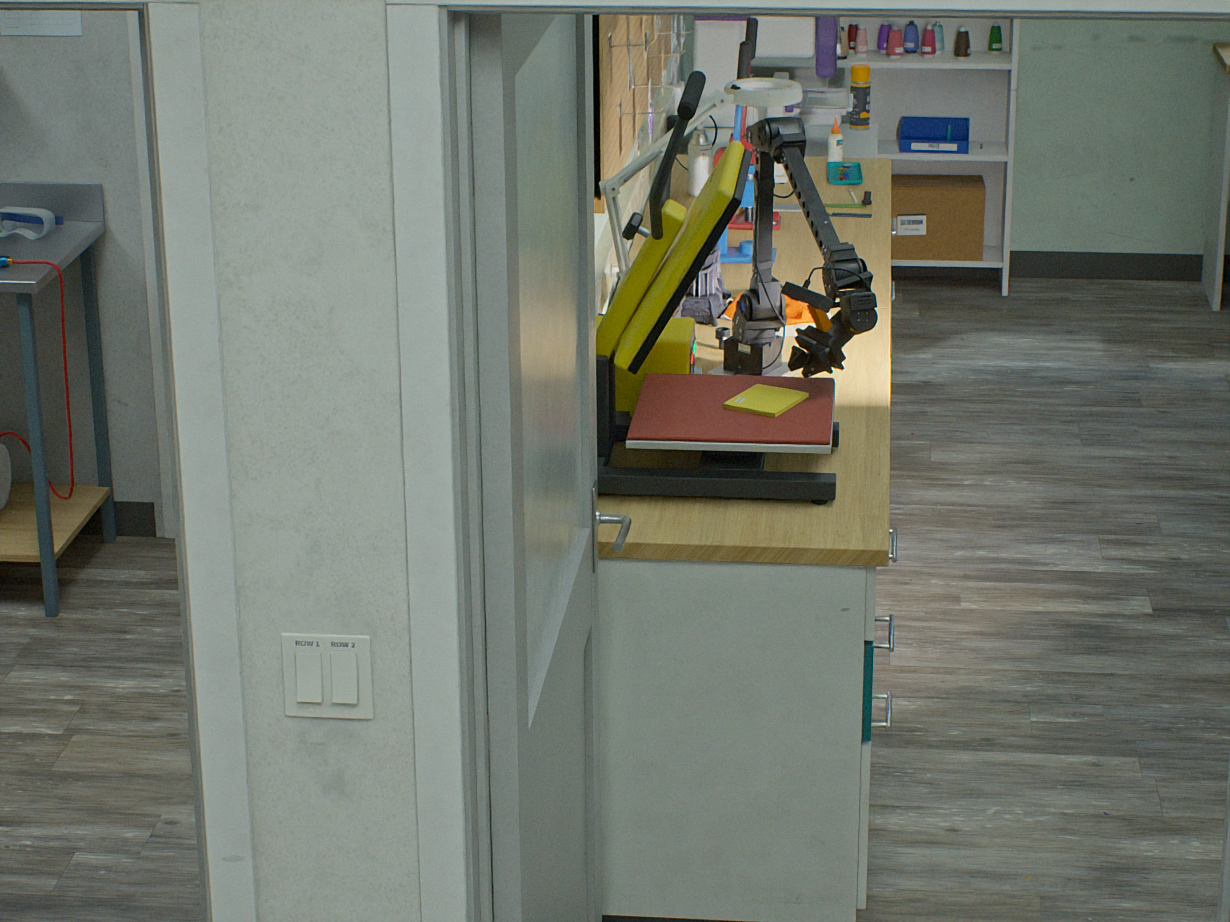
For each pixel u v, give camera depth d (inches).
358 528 125.70
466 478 125.84
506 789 135.26
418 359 121.81
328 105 118.50
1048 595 257.99
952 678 239.81
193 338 122.73
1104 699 235.16
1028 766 222.74
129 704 236.68
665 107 277.95
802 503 187.88
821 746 186.05
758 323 212.07
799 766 186.80
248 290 122.07
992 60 348.75
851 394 211.14
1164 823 212.73
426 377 122.08
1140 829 211.81
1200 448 298.13
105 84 259.08
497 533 130.26
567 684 156.02
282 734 130.11
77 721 233.44
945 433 303.98
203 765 130.71
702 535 182.19
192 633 128.21
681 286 181.81
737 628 183.58
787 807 188.06
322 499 125.38
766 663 184.27
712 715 186.18
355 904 133.07
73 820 215.58
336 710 129.05
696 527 183.65
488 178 123.88
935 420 308.40
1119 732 228.75
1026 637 248.38
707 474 188.12
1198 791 217.99
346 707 128.93
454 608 126.09
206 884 133.67
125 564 268.62
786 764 186.86
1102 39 353.08
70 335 268.95
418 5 116.00
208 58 118.36
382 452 124.17
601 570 183.22
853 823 187.90
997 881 204.04
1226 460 294.24
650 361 200.17
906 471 292.01
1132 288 360.25
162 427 270.87
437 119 117.66
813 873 189.70
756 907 191.22
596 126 222.50
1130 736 227.97
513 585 131.16
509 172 125.21
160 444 271.58
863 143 316.94
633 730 187.31
